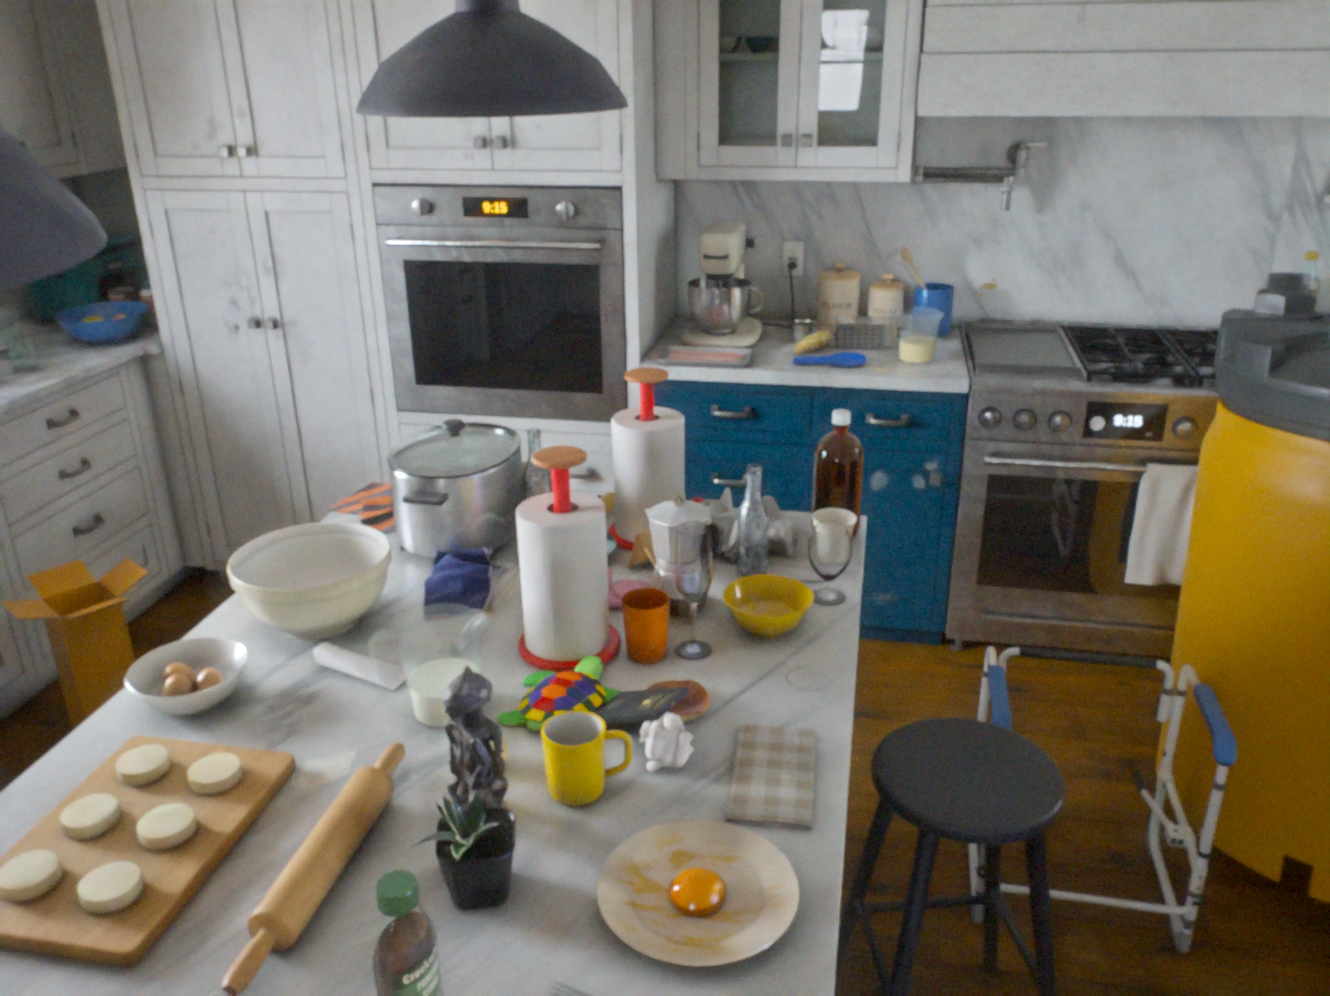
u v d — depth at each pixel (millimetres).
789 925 1224
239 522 3831
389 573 2037
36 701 3323
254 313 3498
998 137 3428
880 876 2591
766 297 3764
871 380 3163
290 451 3670
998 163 3457
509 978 1161
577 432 3438
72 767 1507
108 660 3037
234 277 3472
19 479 3145
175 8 3178
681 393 3321
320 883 1239
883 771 1912
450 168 3194
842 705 1621
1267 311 2510
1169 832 2389
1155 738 3078
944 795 1853
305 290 3441
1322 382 2199
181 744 1515
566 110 1410
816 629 1827
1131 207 3431
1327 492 2211
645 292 3331
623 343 3290
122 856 1309
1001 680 2388
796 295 3741
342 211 3309
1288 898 2510
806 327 3495
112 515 3542
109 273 3884
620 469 2076
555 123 3093
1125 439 3086
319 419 3610
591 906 1255
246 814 1379
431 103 1384
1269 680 2371
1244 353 2382
